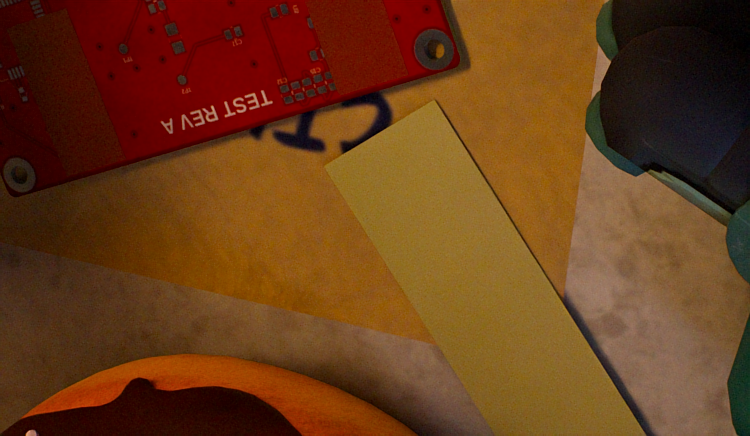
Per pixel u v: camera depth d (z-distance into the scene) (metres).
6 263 0.283
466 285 0.250
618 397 0.247
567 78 0.235
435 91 0.243
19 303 0.284
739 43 0.130
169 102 0.258
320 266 0.259
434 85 0.243
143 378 0.248
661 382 0.246
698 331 0.241
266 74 0.250
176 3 0.252
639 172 0.126
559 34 0.233
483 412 0.256
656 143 0.120
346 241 0.256
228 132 0.256
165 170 0.264
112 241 0.271
